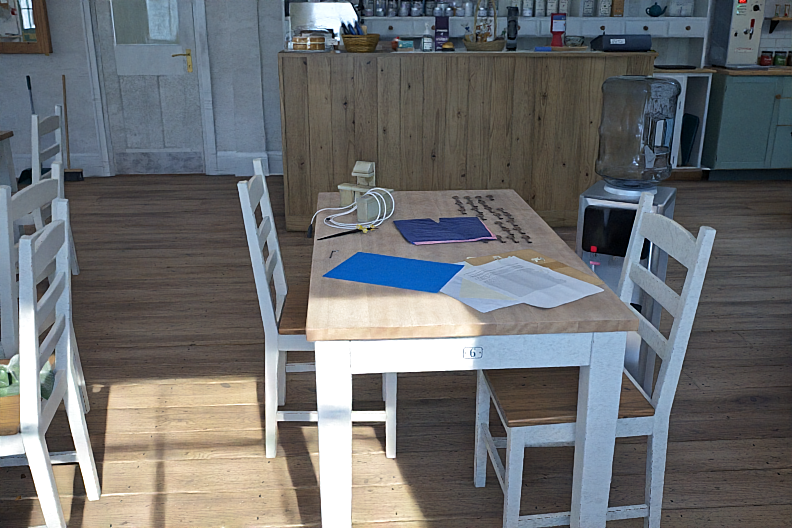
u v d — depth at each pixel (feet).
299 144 15.394
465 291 5.680
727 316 11.607
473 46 15.128
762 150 20.385
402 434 8.385
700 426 8.548
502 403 6.035
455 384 9.503
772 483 7.524
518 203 8.255
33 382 5.609
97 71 20.212
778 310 11.842
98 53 20.119
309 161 15.521
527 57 15.139
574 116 15.594
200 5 19.844
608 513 6.277
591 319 5.187
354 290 5.711
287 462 7.869
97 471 7.705
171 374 9.744
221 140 21.094
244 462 7.868
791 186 20.111
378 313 5.283
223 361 10.109
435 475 7.654
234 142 21.137
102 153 20.920
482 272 6.056
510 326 5.142
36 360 5.587
